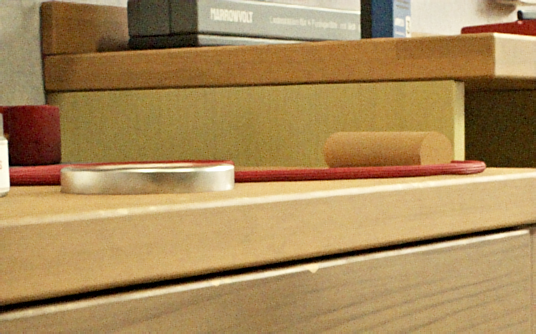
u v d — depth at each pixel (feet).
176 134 4.147
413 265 2.624
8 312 1.800
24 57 4.337
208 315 2.127
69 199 2.167
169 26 4.317
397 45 3.701
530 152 5.008
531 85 4.378
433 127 3.680
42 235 1.820
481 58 3.575
